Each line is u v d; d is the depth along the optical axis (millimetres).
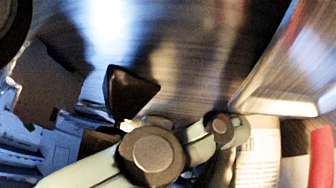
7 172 525
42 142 1272
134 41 79
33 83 78
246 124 66
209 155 53
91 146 80
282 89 88
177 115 202
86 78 136
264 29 53
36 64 80
